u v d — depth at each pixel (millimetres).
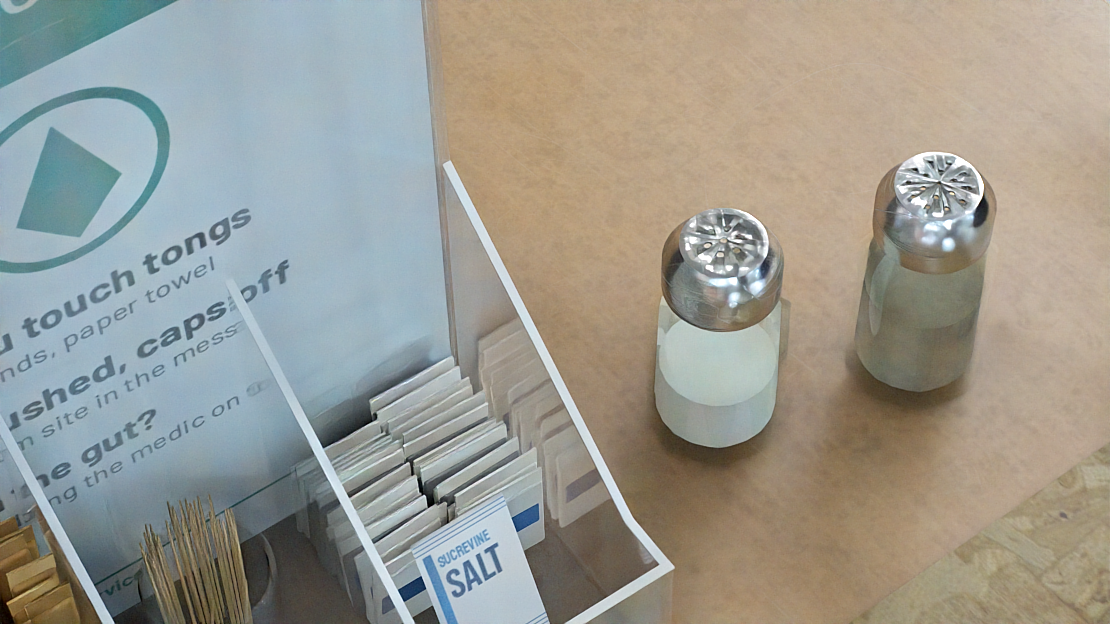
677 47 944
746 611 808
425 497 773
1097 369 859
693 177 909
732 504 831
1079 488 829
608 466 840
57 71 627
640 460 841
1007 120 921
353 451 795
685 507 830
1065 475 832
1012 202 900
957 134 918
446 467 784
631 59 941
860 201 901
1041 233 892
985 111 924
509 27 951
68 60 626
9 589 724
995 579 810
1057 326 869
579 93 932
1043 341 866
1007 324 870
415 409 800
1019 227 893
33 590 705
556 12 955
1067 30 946
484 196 905
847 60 939
